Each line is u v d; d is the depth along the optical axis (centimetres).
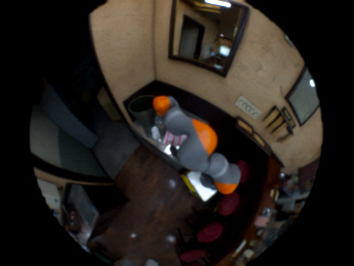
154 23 30.6
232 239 26.7
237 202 62.9
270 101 36.2
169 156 77.5
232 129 85.4
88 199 37.2
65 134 59.3
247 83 42.7
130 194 114.3
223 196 70.5
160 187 128.1
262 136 61.8
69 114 62.3
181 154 36.6
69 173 32.3
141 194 117.7
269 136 54.4
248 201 57.9
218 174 39.2
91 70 150.3
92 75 168.3
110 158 139.8
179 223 95.5
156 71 82.6
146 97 72.8
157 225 90.1
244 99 53.4
